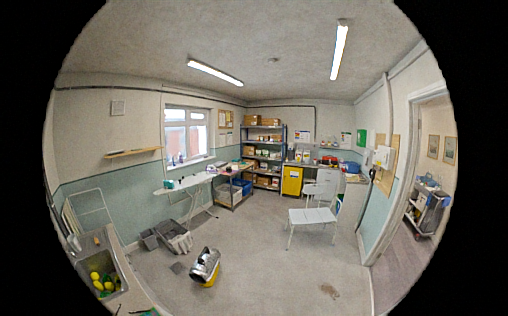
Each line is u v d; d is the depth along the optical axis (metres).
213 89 2.537
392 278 0.494
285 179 3.225
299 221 1.609
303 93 2.698
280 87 2.434
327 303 0.654
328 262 1.234
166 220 1.793
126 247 1.089
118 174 1.167
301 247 1.631
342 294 0.692
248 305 0.796
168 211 1.910
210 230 2.065
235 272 1.257
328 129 3.026
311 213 1.759
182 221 2.158
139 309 0.177
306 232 1.954
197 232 1.969
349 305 0.512
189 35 0.770
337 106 2.803
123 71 0.949
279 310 0.711
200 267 0.983
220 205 2.938
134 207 1.355
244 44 1.022
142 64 0.991
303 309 0.669
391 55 0.542
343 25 0.478
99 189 0.846
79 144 0.643
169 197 1.930
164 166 1.844
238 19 0.656
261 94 3.062
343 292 0.712
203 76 1.787
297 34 0.795
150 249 1.295
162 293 0.731
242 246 1.739
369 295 0.495
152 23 0.478
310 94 2.702
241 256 1.538
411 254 0.578
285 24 0.689
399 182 0.769
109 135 1.024
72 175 0.548
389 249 0.955
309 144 3.327
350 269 0.990
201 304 0.745
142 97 1.371
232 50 1.128
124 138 1.229
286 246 1.696
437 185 0.650
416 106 0.531
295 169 3.071
